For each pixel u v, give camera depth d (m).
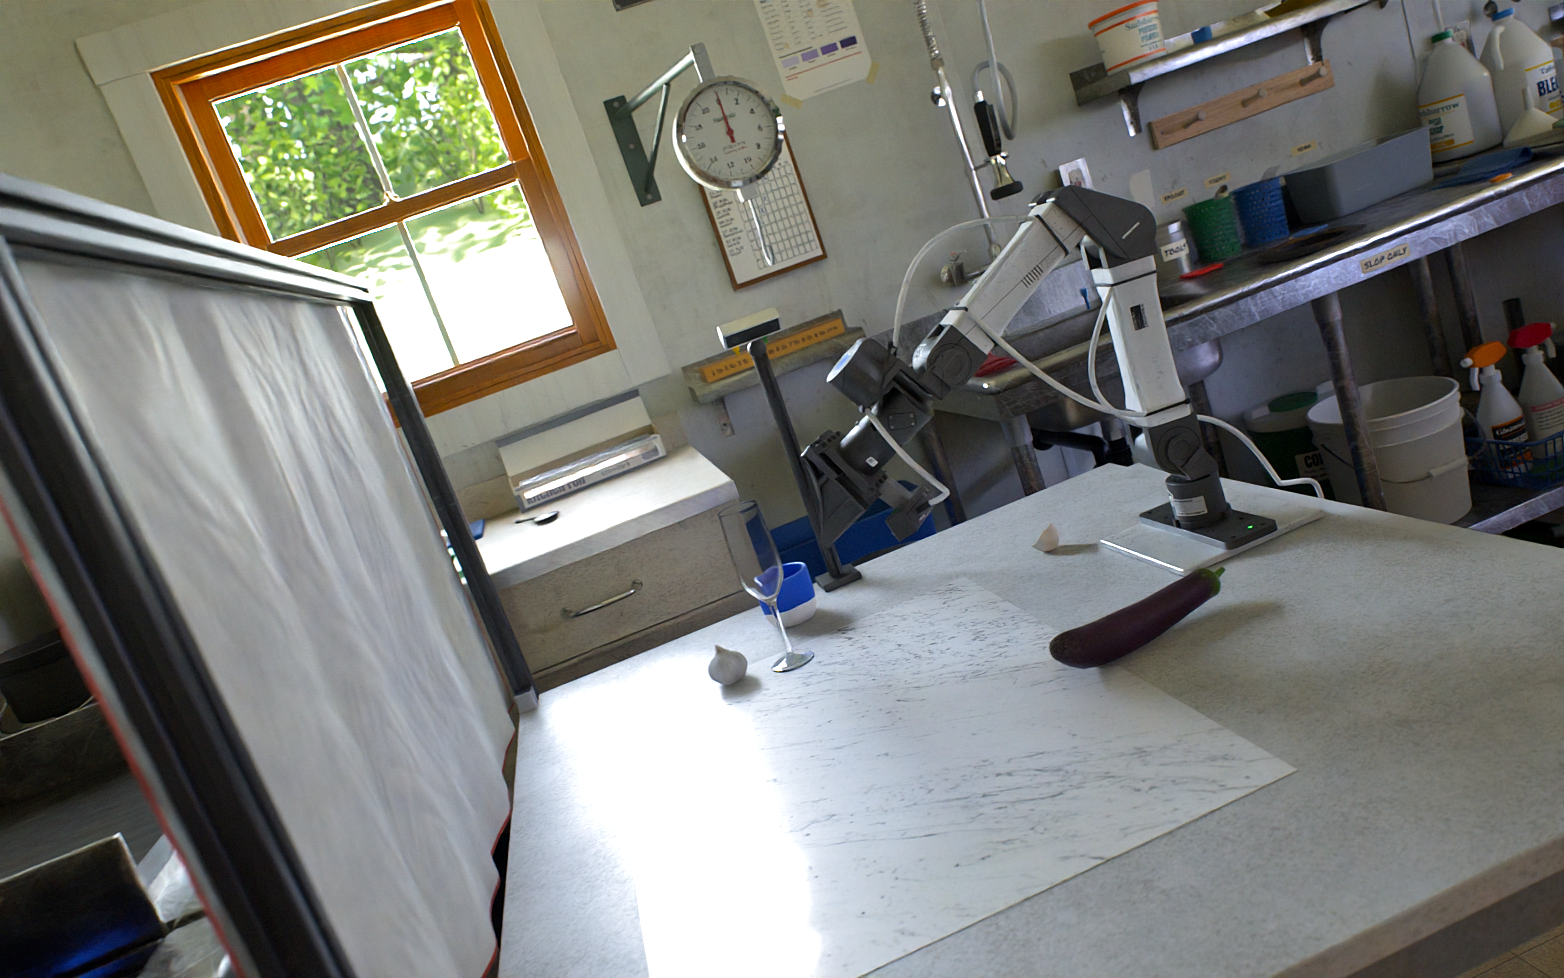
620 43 2.356
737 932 0.856
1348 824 0.733
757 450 2.526
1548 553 0.997
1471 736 0.778
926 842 0.888
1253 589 1.131
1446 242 2.071
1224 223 2.498
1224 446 2.766
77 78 2.160
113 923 0.801
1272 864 0.721
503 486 2.384
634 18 2.355
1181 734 0.911
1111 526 1.466
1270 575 1.149
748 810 1.046
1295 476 2.538
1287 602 1.076
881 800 0.978
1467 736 0.780
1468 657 0.875
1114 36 2.404
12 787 1.333
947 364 1.219
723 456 2.512
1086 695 1.035
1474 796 0.718
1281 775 0.810
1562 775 0.709
